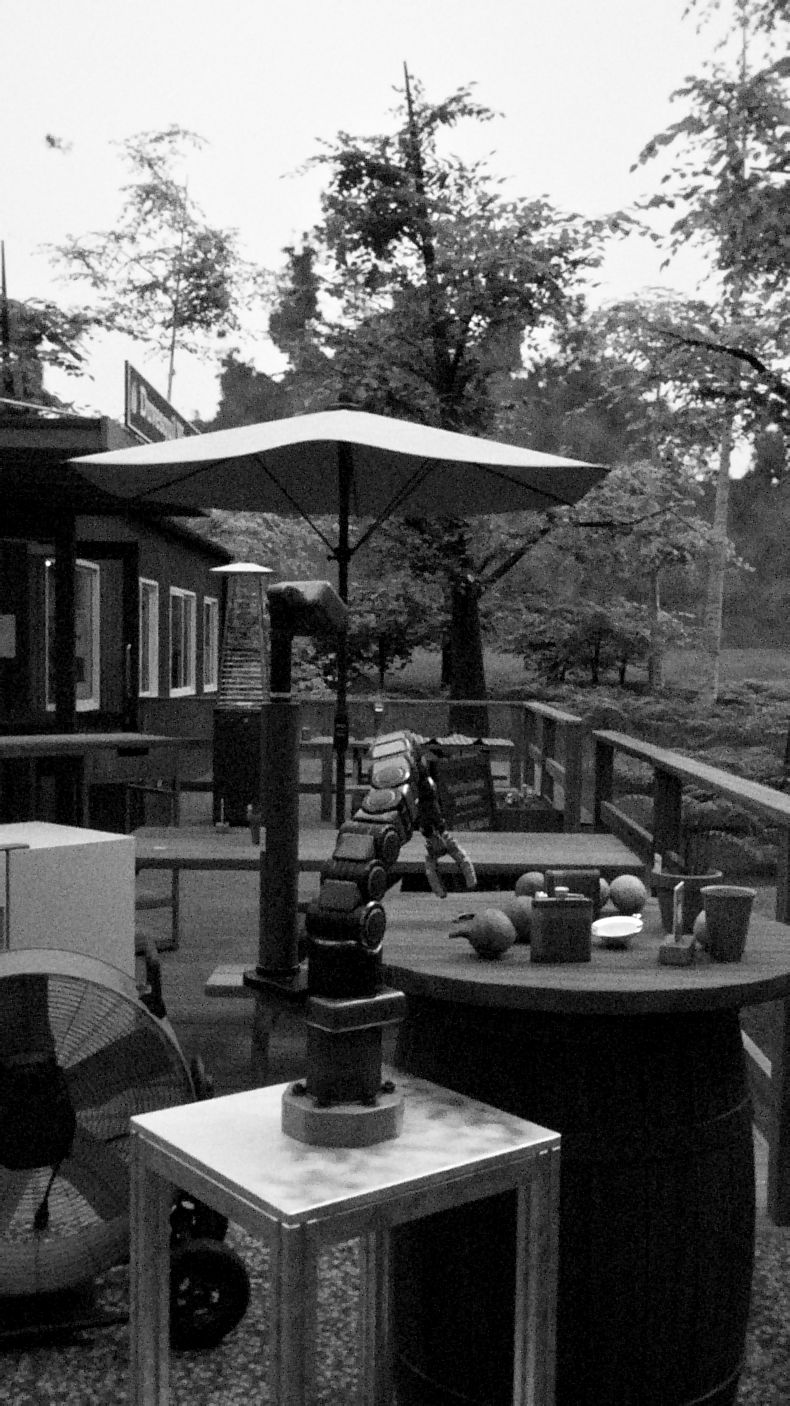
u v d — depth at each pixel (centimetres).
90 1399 246.4
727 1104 207.8
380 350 2161.3
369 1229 157.5
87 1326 264.7
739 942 204.6
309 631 183.0
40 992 274.7
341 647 550.0
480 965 199.9
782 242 1517.2
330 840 458.0
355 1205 155.7
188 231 2531.3
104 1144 275.5
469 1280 202.6
